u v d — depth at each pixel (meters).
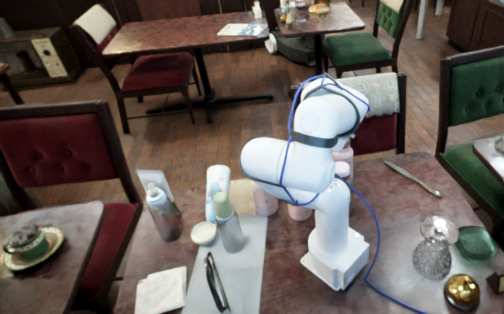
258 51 3.709
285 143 0.614
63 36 3.213
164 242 0.998
